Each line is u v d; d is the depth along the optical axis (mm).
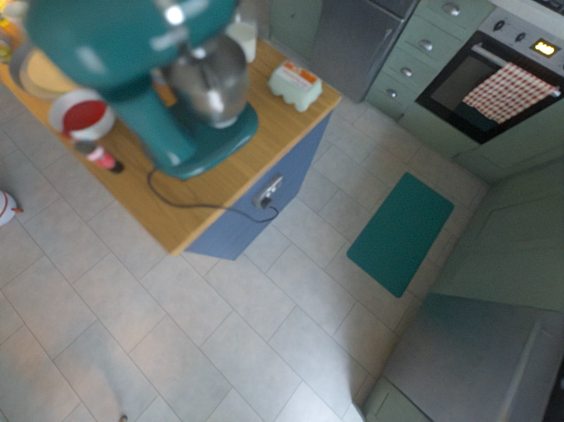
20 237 1325
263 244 1404
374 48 1387
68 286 1254
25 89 599
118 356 1159
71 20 245
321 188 1562
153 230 500
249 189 599
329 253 1411
